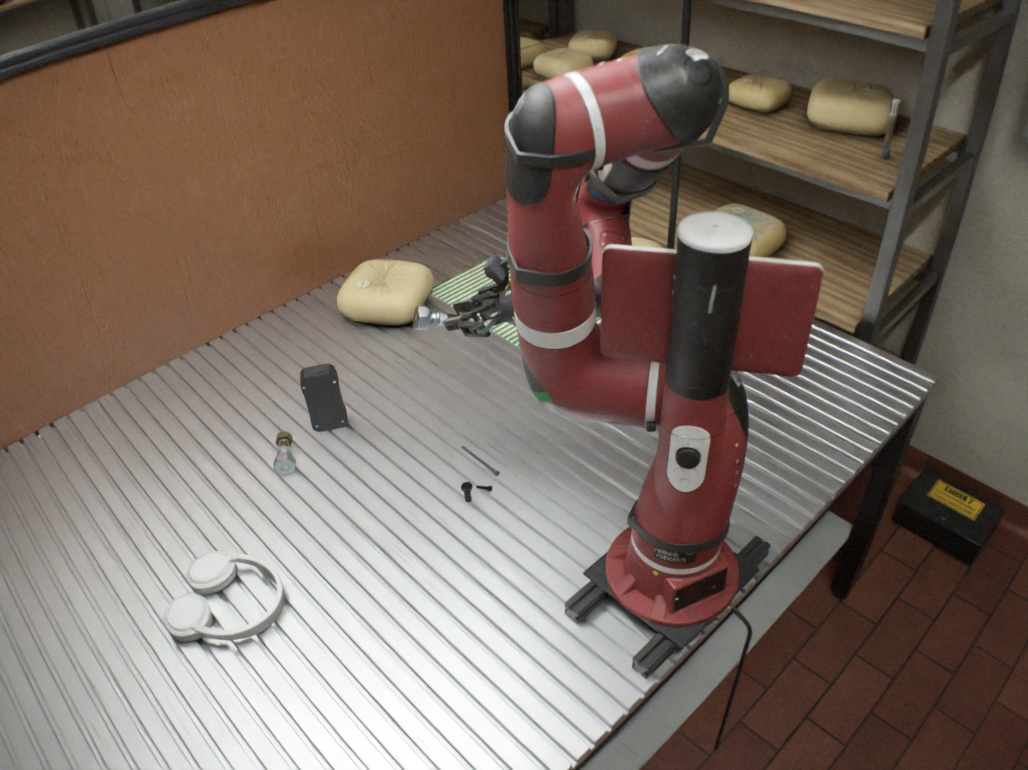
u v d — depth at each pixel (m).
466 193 2.226
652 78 0.783
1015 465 2.150
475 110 2.108
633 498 1.431
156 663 1.211
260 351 1.823
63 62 1.357
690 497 1.054
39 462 1.565
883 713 1.843
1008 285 1.928
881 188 1.584
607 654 1.179
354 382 1.709
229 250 1.788
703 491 1.052
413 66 1.905
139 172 1.557
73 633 1.244
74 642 1.230
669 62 0.787
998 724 1.788
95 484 1.509
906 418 1.554
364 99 1.853
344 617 1.253
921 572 2.151
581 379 1.062
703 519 1.081
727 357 0.929
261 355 1.824
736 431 1.056
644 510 1.125
